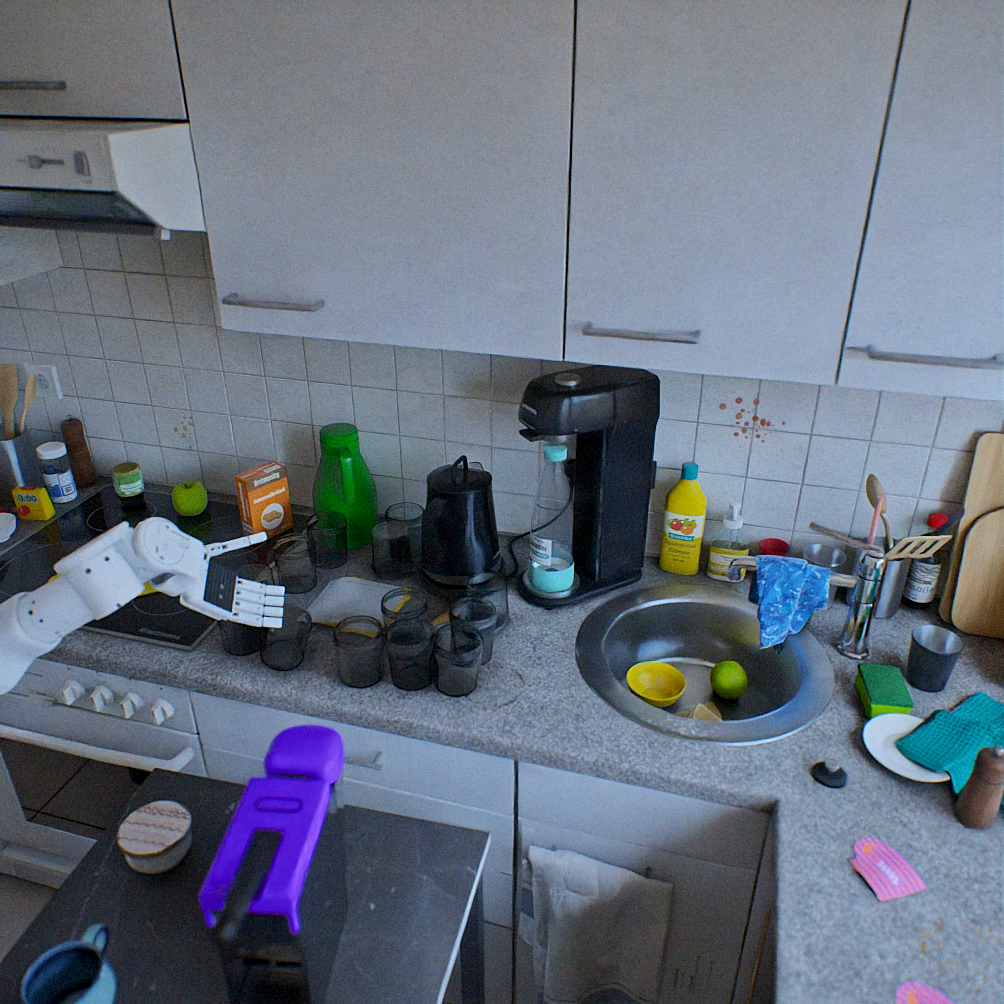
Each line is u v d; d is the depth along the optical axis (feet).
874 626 5.218
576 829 4.607
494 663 4.911
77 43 4.302
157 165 4.153
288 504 6.156
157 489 6.828
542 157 3.924
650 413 5.055
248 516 5.960
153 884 3.982
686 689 5.418
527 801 4.614
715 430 5.409
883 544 5.381
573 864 4.551
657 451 5.584
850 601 4.857
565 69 3.731
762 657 5.342
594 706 4.593
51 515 6.415
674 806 4.333
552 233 4.068
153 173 4.134
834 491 5.371
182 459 6.746
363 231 4.329
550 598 5.377
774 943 3.402
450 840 4.199
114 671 4.994
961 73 3.343
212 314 6.063
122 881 3.996
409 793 4.862
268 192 4.377
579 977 4.806
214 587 4.487
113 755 5.166
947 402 4.941
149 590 5.499
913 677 4.706
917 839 3.825
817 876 3.656
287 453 6.431
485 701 4.628
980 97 3.361
